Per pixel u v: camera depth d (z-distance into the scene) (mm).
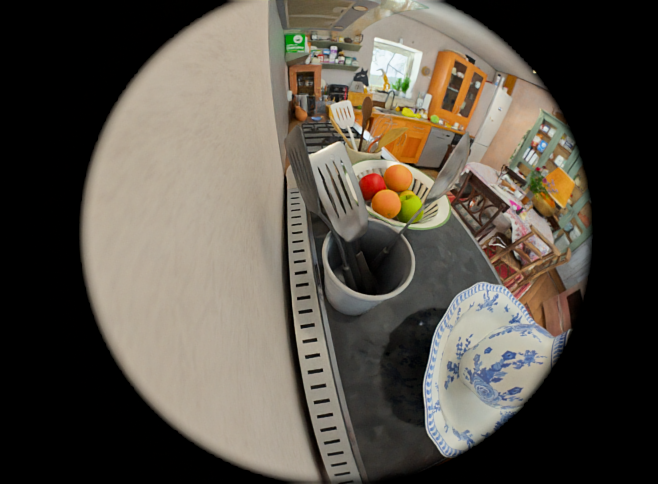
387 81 1800
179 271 64
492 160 2327
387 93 1959
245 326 129
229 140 137
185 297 64
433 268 387
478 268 391
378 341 276
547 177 829
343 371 238
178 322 53
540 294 1159
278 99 511
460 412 142
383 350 265
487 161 2451
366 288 301
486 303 243
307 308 308
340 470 98
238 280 139
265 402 105
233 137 147
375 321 302
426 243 439
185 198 75
